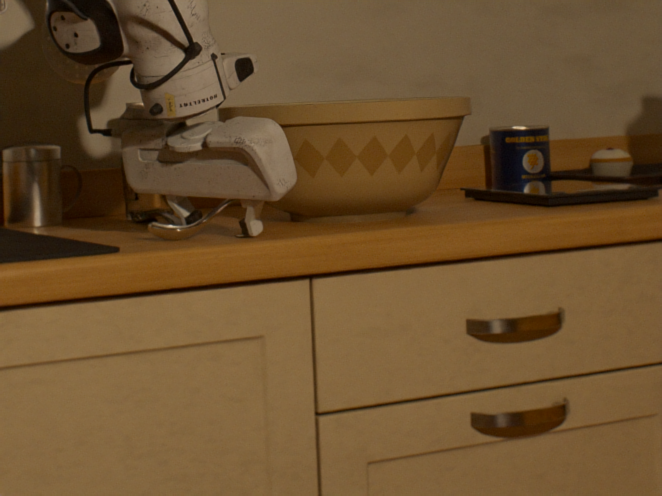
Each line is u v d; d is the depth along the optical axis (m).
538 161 2.310
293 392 1.703
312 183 1.832
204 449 1.658
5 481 1.559
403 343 1.769
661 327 1.937
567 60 2.497
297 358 1.708
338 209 1.846
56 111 2.108
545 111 2.471
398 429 1.759
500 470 1.823
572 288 1.879
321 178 1.827
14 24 2.089
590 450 1.883
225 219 1.980
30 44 2.098
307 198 1.843
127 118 1.759
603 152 2.365
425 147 1.845
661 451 1.925
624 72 2.547
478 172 2.386
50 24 1.702
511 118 2.441
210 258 1.647
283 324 1.703
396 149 1.823
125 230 1.880
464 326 1.807
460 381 1.800
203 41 1.658
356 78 2.321
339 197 1.832
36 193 1.976
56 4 1.683
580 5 2.515
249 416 1.684
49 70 2.107
